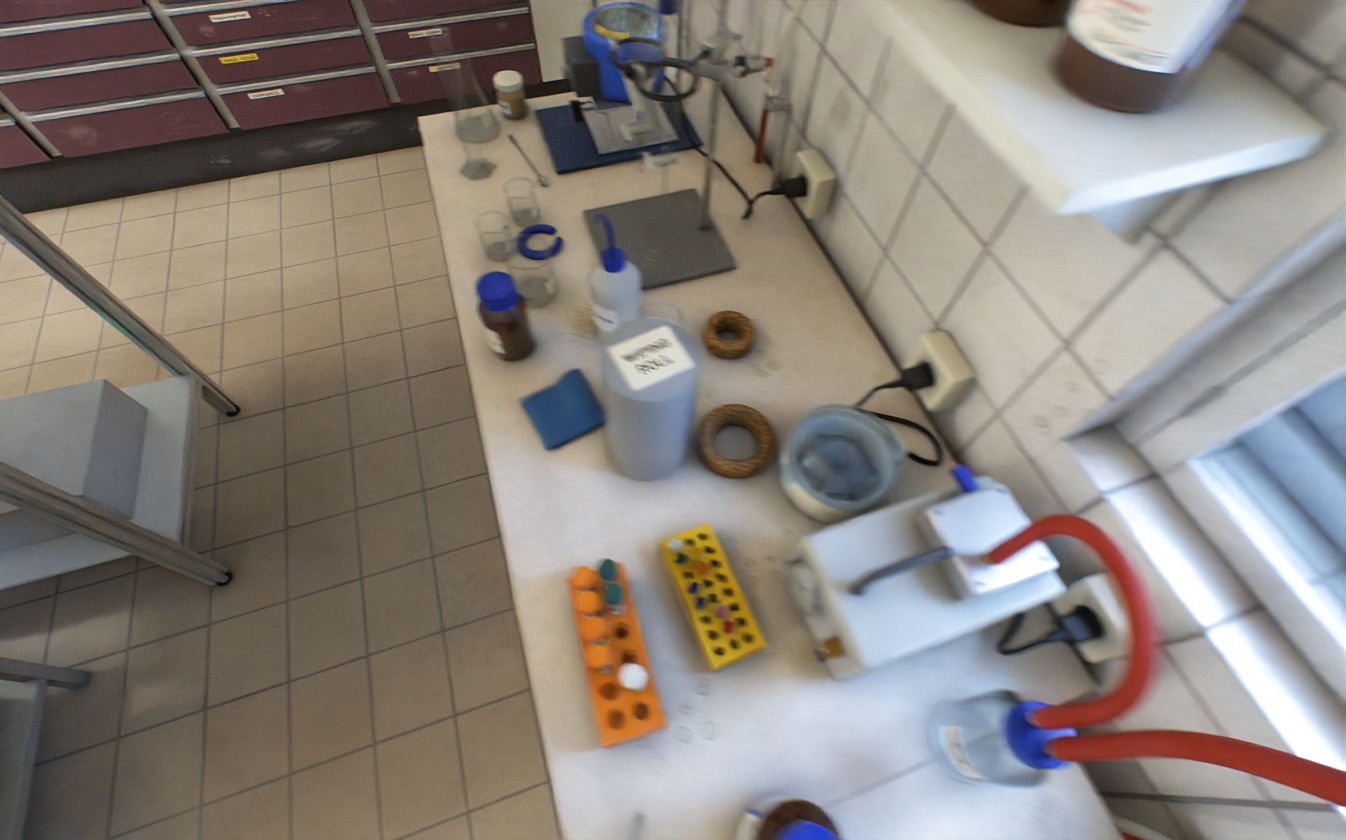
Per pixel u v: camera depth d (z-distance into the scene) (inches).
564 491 32.70
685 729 27.06
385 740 56.96
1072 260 24.40
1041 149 14.61
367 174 97.26
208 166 92.92
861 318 39.70
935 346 32.27
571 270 40.94
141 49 75.76
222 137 90.21
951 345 32.34
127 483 58.14
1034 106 15.52
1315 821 21.12
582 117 46.05
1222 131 15.26
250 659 60.07
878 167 34.93
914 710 27.79
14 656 59.44
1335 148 15.97
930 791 26.18
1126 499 25.91
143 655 59.90
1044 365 27.26
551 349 37.51
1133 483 26.36
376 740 56.89
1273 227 17.72
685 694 27.79
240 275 85.46
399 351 79.77
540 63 93.46
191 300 82.86
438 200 43.97
